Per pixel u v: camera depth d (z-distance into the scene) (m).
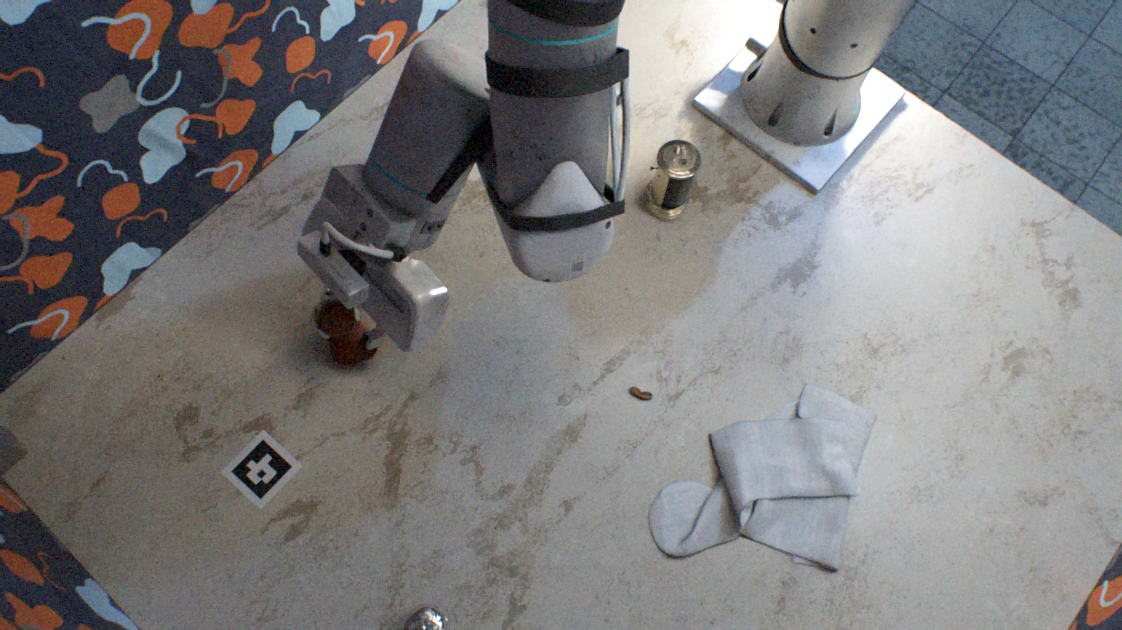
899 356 0.999
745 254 1.040
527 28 0.615
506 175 0.719
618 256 1.035
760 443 0.940
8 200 0.789
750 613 0.894
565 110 0.661
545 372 0.981
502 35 0.633
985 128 2.019
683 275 1.029
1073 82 2.072
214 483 0.928
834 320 1.013
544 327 1.001
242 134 0.989
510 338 0.995
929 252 1.048
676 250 1.040
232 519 0.915
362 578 0.897
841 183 1.079
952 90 2.055
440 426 0.956
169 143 0.905
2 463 0.910
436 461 0.942
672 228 1.051
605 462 0.946
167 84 0.848
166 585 0.889
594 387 0.976
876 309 1.019
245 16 0.870
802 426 0.945
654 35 1.153
